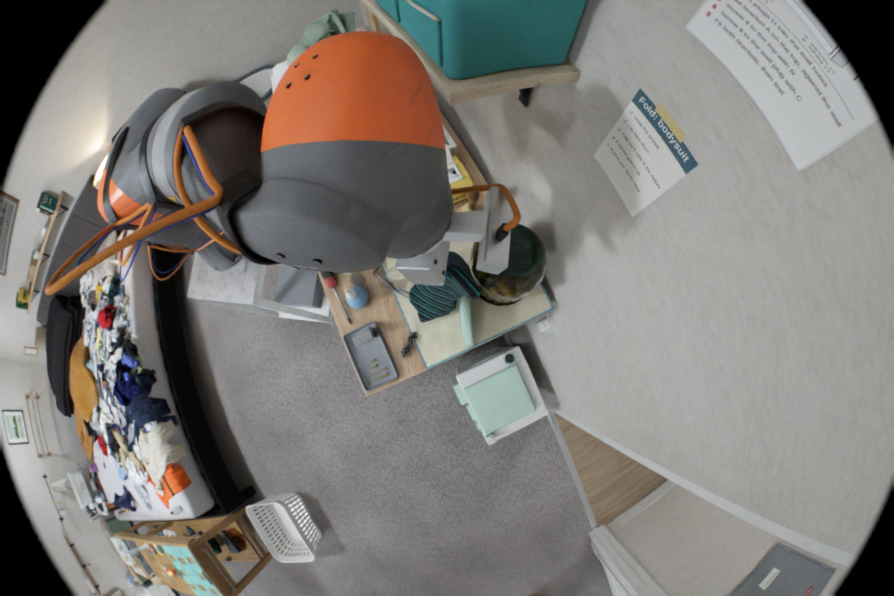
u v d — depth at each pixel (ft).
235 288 2.569
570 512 4.773
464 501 4.821
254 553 3.848
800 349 0.416
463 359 5.102
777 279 0.471
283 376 5.052
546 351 3.192
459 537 4.729
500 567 4.633
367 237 0.517
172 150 0.444
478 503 4.816
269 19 2.305
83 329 3.206
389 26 0.890
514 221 0.801
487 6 0.500
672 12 0.303
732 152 0.461
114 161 0.444
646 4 0.352
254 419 4.950
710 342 0.863
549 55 0.761
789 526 0.335
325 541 4.672
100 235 0.465
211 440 4.269
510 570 4.619
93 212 2.362
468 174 2.217
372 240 0.531
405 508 4.799
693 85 0.446
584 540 4.683
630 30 0.490
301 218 0.438
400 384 5.054
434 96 0.516
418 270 1.052
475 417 3.262
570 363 2.600
